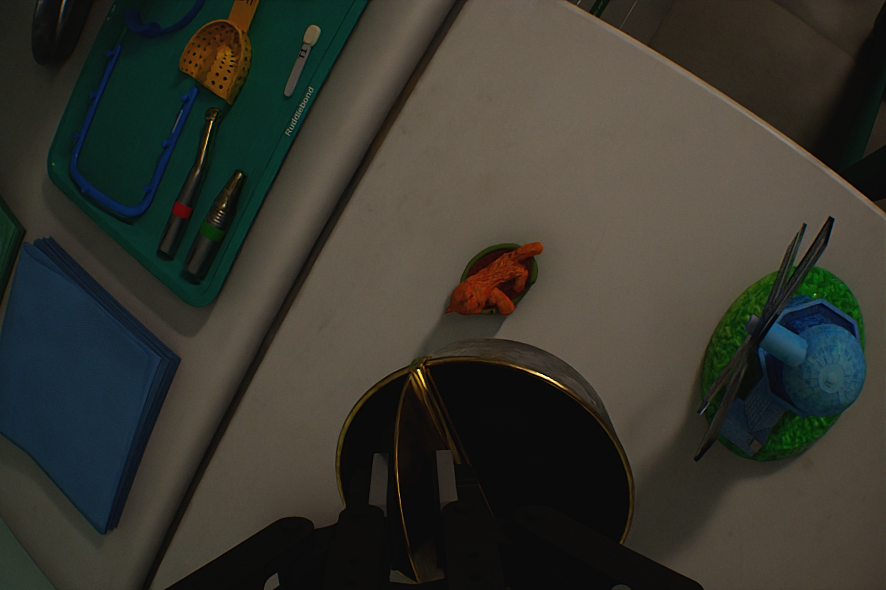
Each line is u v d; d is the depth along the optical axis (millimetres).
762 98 1190
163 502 599
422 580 205
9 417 624
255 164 532
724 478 429
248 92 531
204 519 579
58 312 586
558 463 284
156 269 551
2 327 616
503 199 470
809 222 401
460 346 262
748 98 1199
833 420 389
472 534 175
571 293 458
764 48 1179
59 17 611
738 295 421
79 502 607
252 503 559
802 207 402
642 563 157
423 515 218
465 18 471
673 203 431
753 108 1198
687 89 423
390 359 506
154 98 566
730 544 429
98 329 573
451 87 478
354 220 509
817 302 326
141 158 574
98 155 593
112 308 582
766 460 415
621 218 444
